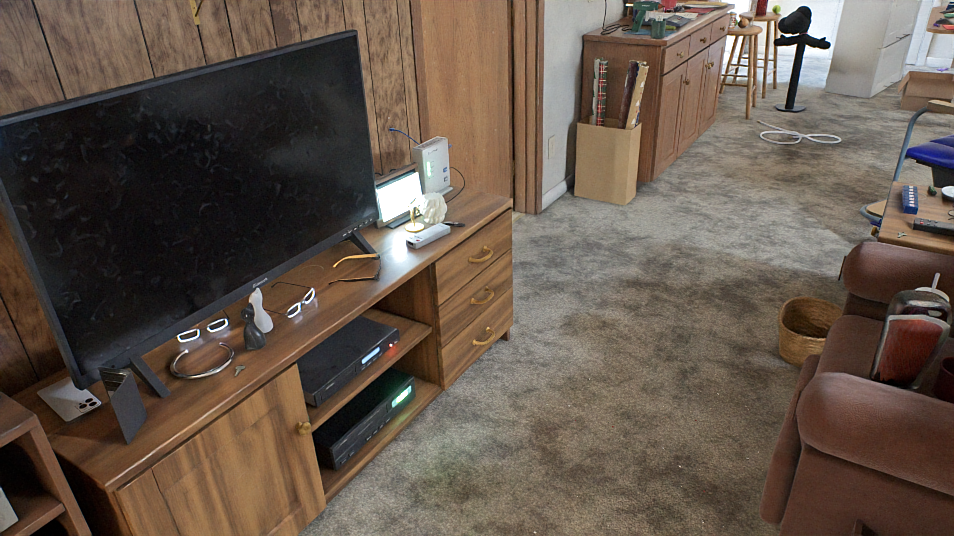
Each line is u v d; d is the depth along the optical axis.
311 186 1.800
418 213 2.166
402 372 2.174
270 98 1.616
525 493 1.951
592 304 2.831
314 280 1.886
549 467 2.036
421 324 2.148
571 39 3.523
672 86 3.685
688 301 2.824
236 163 1.576
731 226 3.430
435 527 1.858
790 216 3.508
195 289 1.563
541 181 3.592
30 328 1.527
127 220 1.380
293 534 1.743
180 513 1.412
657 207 3.669
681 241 3.307
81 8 1.458
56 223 1.262
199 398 1.450
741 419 2.188
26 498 1.213
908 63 6.268
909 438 1.240
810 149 4.379
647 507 1.891
